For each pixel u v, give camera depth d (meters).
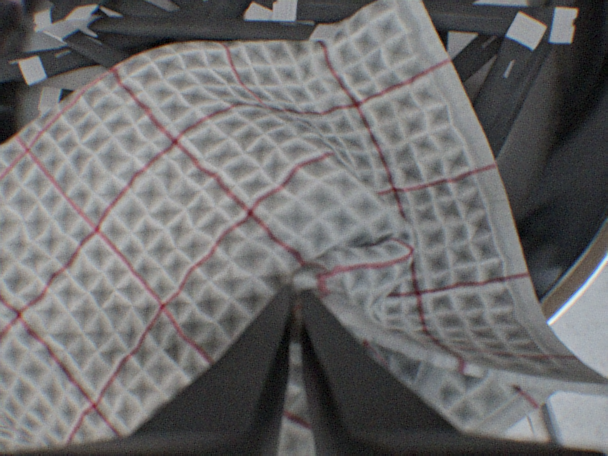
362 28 0.170
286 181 0.146
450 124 0.174
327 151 0.152
